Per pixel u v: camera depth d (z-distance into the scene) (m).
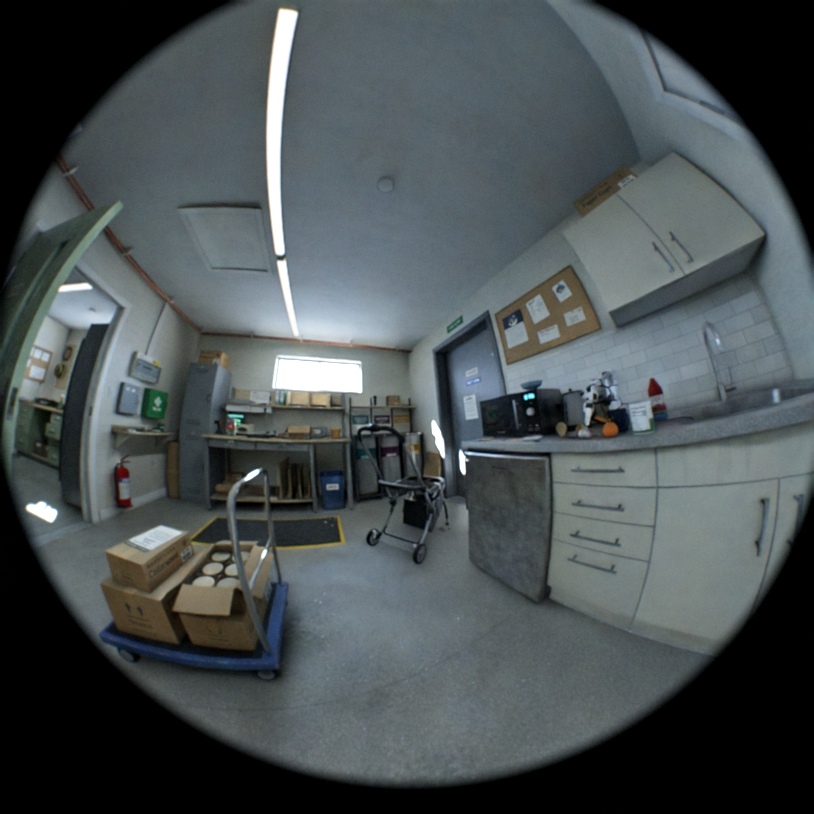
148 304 0.918
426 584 0.745
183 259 0.867
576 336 0.988
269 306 1.826
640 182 0.304
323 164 0.649
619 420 0.466
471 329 2.046
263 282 1.456
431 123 0.493
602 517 0.397
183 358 1.644
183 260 0.875
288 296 1.653
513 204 0.931
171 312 1.298
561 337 1.092
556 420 0.928
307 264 1.382
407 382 3.412
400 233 1.215
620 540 0.308
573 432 0.747
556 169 0.619
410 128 0.519
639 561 0.219
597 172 0.533
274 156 0.495
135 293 0.720
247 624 0.204
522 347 1.400
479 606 0.531
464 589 0.670
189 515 0.922
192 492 1.200
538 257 1.224
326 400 2.687
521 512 0.683
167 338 1.298
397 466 2.493
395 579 0.798
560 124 0.361
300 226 1.018
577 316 0.976
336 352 2.990
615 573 0.252
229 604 0.200
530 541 0.596
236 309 1.726
